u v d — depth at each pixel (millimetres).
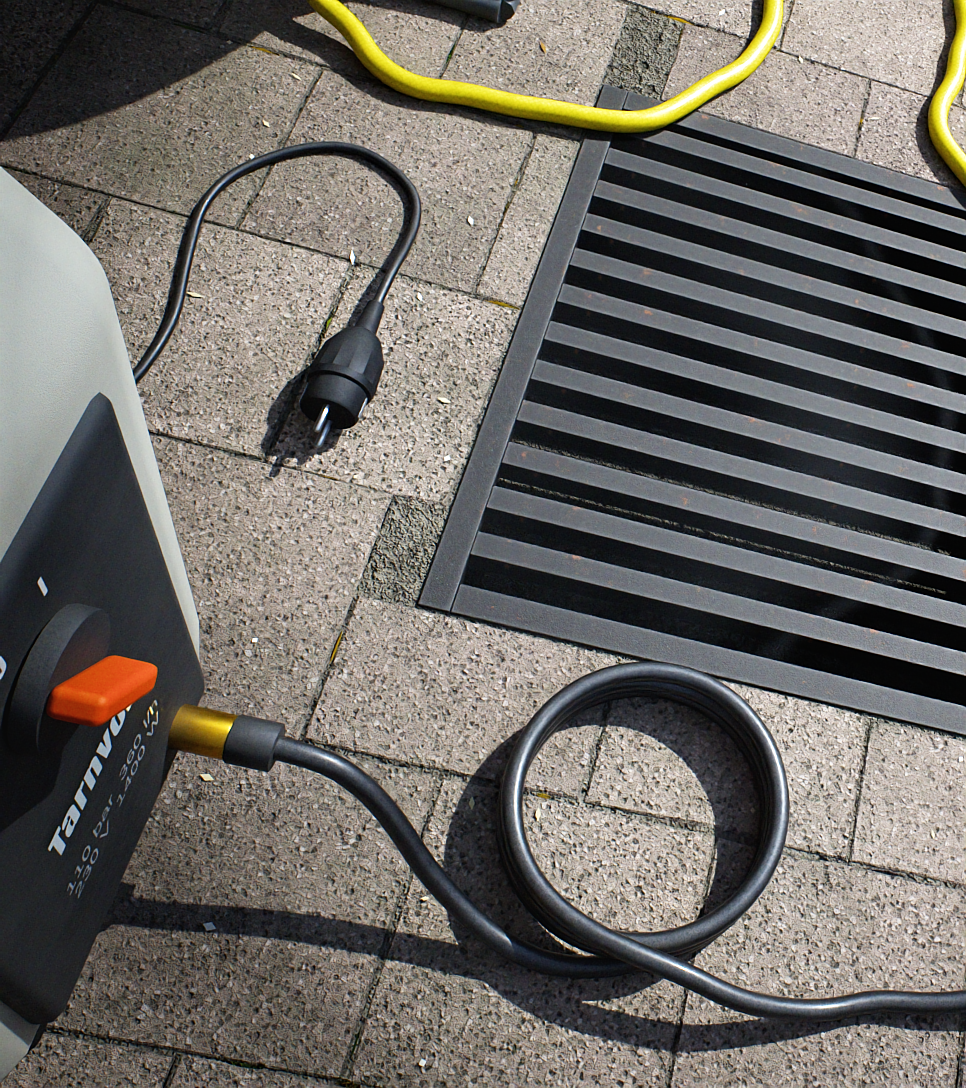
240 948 737
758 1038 784
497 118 1077
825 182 1132
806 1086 778
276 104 1025
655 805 835
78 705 480
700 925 771
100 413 495
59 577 494
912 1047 804
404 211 1008
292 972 738
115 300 910
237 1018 720
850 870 847
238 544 848
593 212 1076
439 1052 737
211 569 836
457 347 961
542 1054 750
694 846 829
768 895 826
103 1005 707
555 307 1009
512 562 889
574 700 821
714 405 1134
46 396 459
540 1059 749
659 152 1112
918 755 898
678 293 1035
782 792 823
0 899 521
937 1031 812
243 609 829
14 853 523
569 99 1106
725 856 831
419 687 833
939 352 1073
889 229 1150
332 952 748
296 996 732
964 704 1056
